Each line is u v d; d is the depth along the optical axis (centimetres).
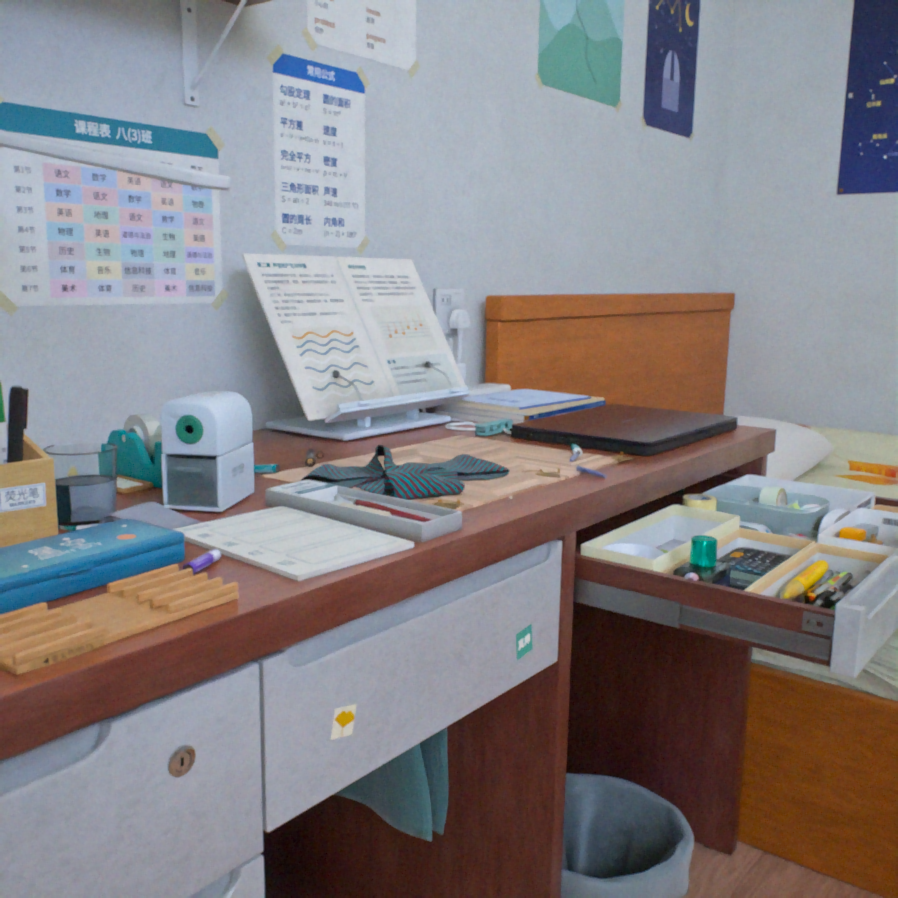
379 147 158.5
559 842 109.8
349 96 151.4
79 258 118.2
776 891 153.3
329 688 74.8
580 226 213.4
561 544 101.6
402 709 82.8
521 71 187.9
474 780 114.6
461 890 118.5
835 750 153.6
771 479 145.5
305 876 137.8
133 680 59.3
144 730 61.1
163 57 124.1
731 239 275.7
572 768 180.3
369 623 80.2
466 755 114.9
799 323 266.9
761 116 265.6
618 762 173.6
